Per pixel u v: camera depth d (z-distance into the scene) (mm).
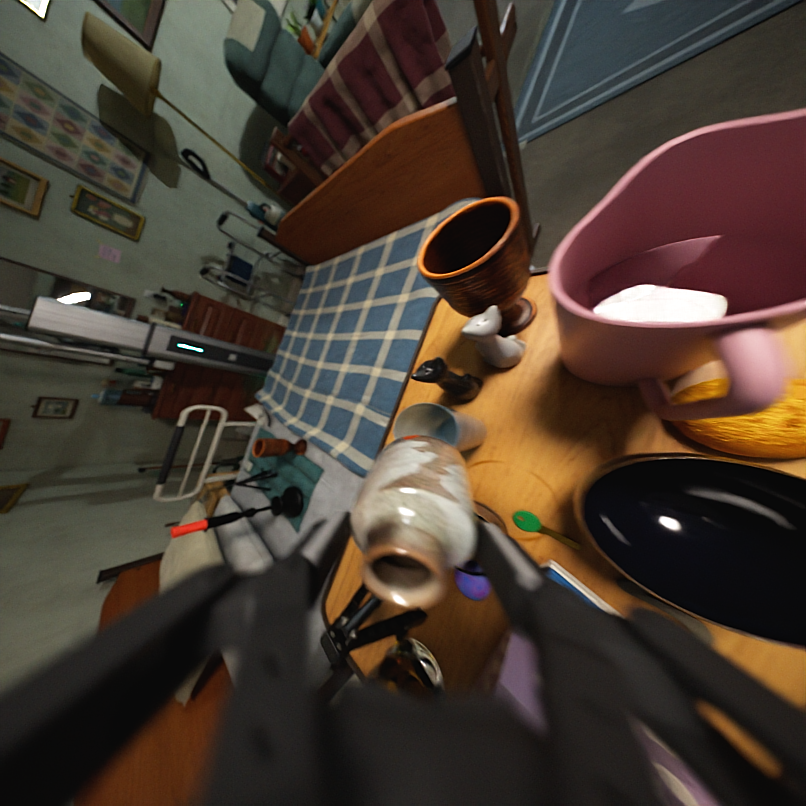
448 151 497
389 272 699
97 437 1735
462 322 320
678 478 164
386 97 571
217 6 1551
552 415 231
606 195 871
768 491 130
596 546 136
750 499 139
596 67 991
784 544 128
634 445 191
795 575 119
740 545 140
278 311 2408
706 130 89
